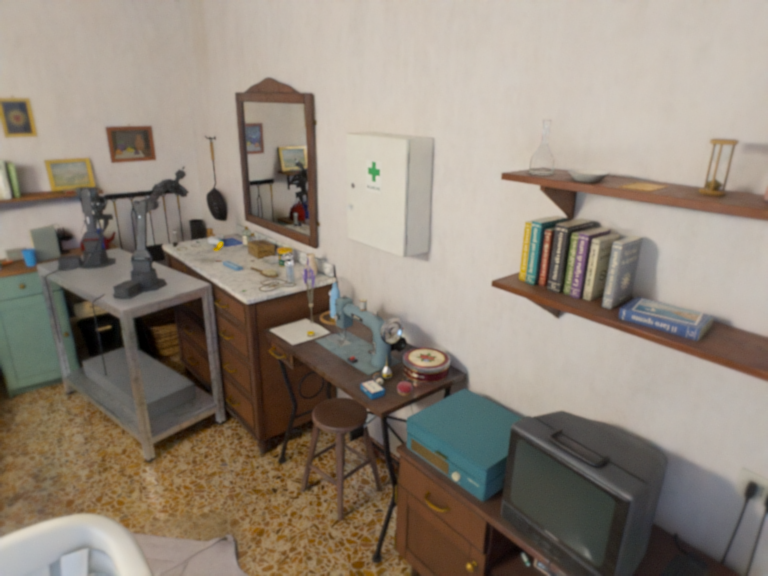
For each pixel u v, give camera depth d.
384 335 2.076
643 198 1.245
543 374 1.858
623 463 1.325
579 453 1.352
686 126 1.338
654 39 1.353
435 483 1.776
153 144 3.735
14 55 3.123
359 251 2.572
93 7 3.304
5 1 3.031
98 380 3.155
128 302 2.529
